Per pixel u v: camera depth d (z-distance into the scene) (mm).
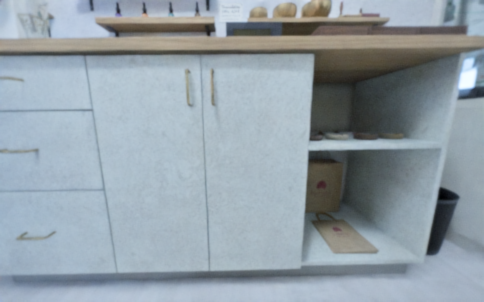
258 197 598
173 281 707
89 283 702
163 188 588
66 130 550
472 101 798
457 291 653
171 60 518
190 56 517
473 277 709
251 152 570
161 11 950
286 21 800
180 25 896
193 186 588
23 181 577
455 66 558
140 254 631
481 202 776
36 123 545
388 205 807
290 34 924
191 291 665
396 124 762
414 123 687
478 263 775
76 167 571
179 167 576
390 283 687
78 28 958
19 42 483
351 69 721
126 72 522
